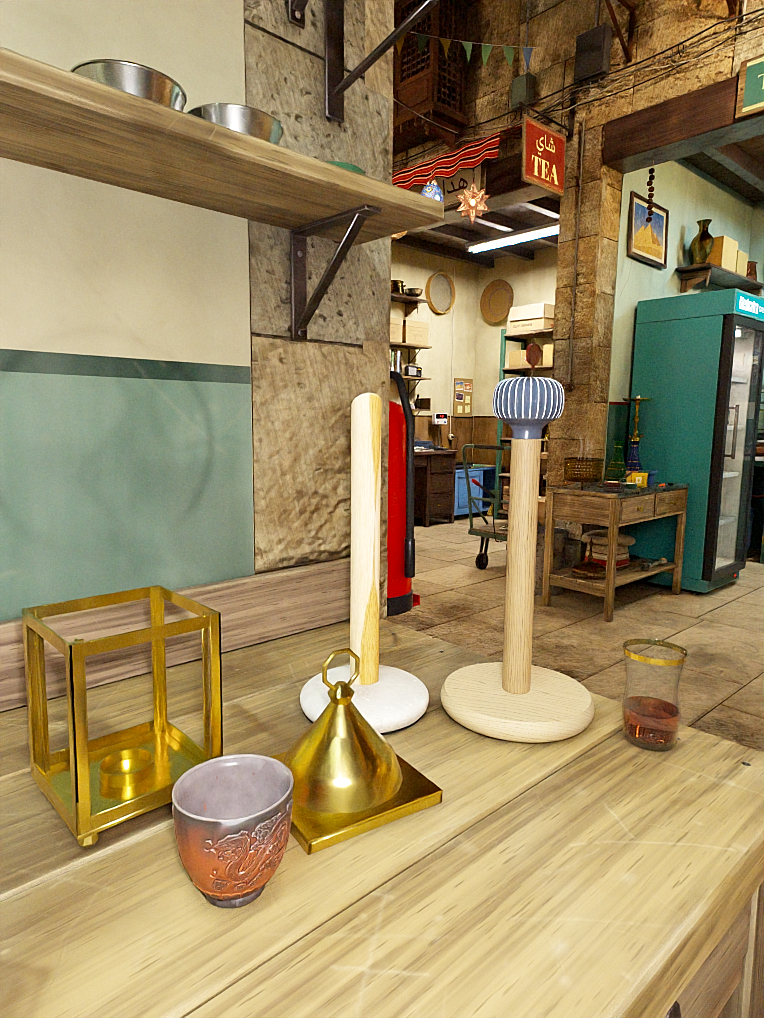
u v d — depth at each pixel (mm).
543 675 715
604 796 529
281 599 881
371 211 750
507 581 659
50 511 691
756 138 4394
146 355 742
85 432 706
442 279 7457
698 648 3346
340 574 947
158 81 588
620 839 476
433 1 736
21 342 656
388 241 970
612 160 3991
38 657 511
